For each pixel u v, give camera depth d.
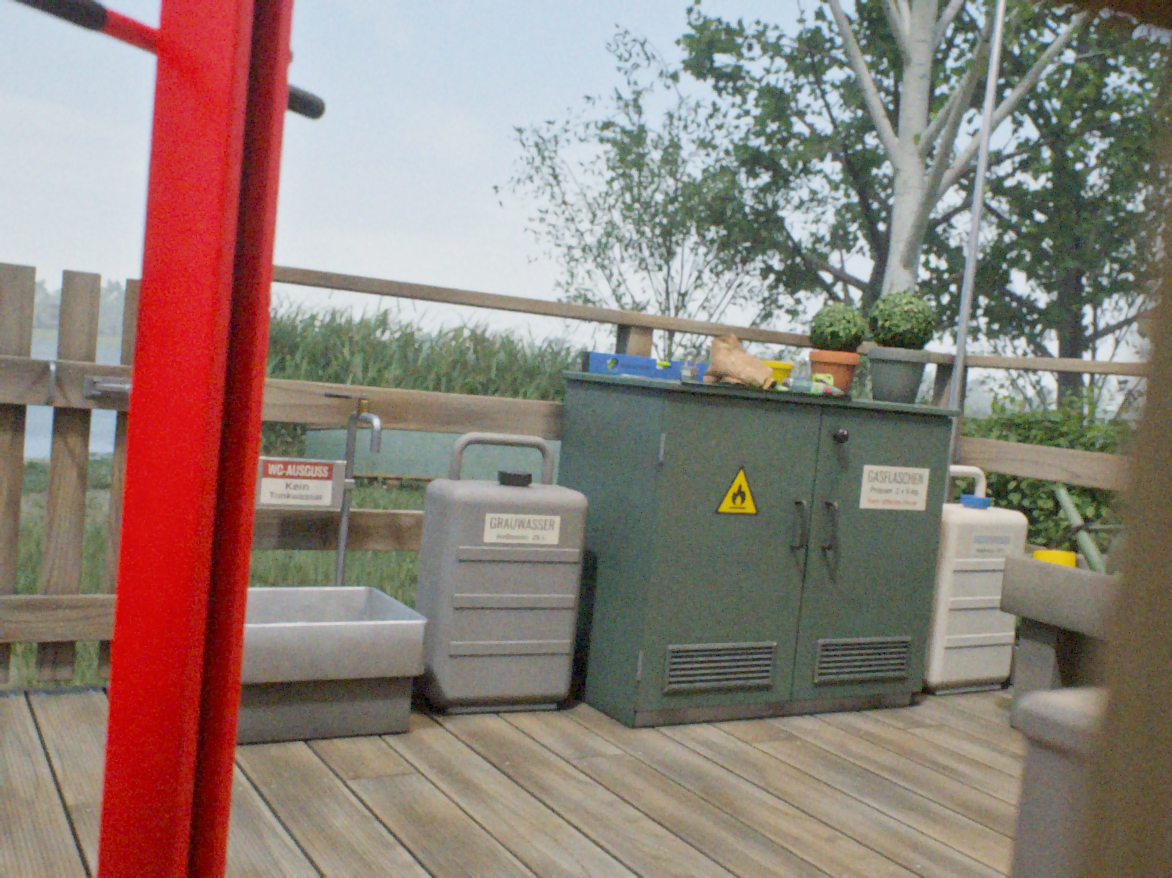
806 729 2.650
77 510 2.345
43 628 2.316
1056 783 0.488
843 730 2.683
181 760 0.803
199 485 0.789
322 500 2.541
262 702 2.189
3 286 2.238
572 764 2.261
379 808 1.944
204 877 0.849
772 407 2.603
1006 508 5.506
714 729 2.580
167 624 0.801
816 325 3.059
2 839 1.690
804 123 16.588
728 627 2.606
